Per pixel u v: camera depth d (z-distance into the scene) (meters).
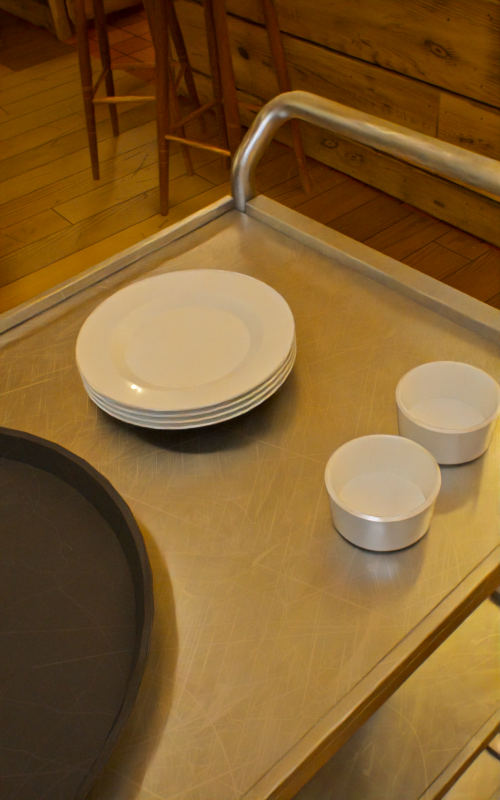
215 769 0.415
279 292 0.706
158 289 0.667
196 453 0.575
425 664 0.788
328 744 0.417
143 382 0.595
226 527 0.526
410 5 1.994
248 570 0.501
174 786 0.410
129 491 0.554
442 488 0.536
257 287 0.656
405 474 0.535
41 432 0.602
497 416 0.532
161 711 0.439
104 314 0.646
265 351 0.601
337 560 0.501
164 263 0.752
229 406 0.576
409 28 2.032
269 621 0.474
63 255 2.321
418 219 2.321
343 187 2.482
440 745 0.731
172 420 0.569
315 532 0.518
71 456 0.552
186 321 0.647
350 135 0.725
